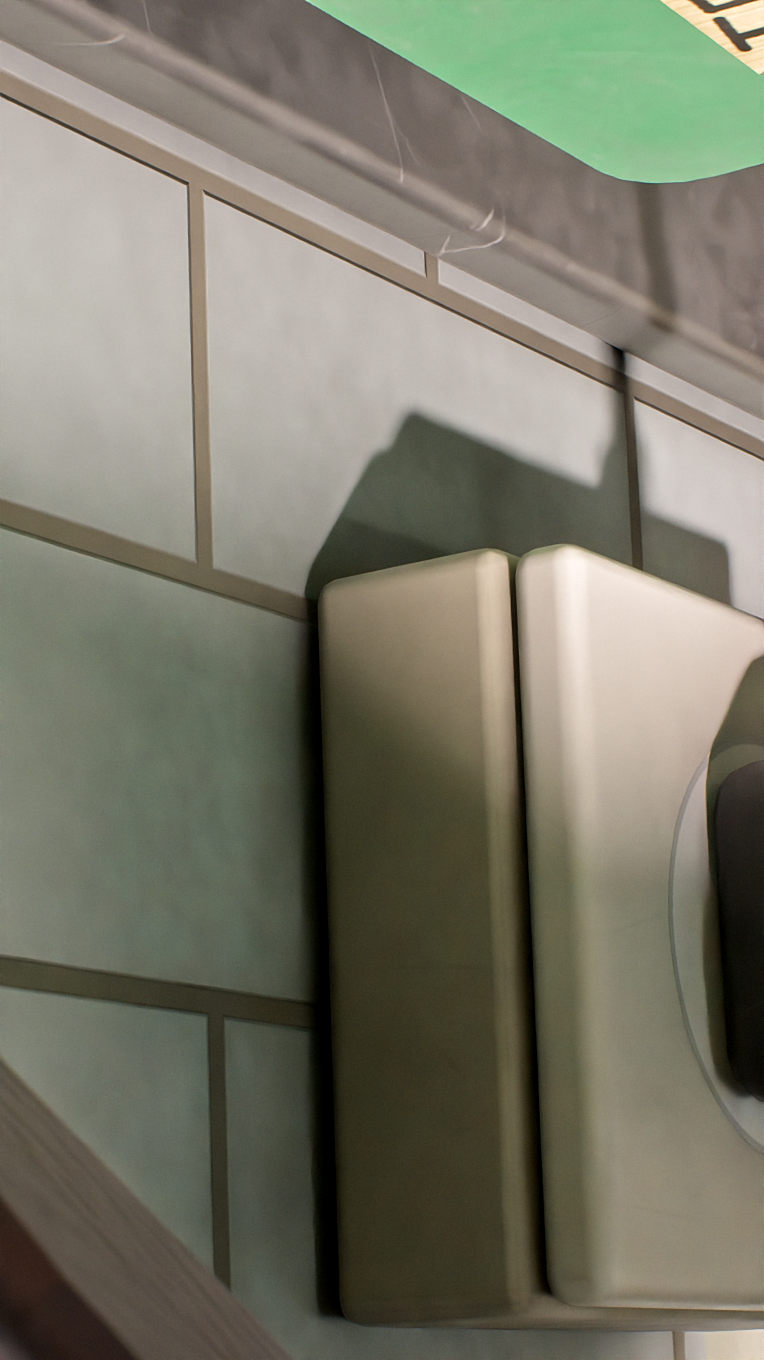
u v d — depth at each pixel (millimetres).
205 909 359
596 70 357
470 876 362
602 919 356
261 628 376
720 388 469
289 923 371
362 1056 366
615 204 434
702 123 372
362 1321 362
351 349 401
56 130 357
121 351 361
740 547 481
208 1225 351
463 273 426
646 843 366
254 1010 363
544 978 356
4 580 338
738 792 374
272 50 370
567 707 360
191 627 364
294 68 373
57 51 348
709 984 373
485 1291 352
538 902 358
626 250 435
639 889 363
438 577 371
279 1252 361
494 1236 353
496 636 366
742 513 483
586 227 426
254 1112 361
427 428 413
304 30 376
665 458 466
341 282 401
